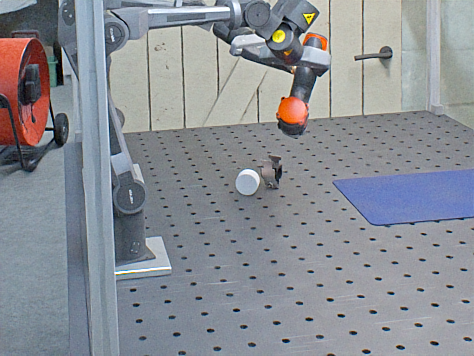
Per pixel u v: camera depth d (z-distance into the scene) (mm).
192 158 2054
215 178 1899
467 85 2771
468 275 1373
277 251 1492
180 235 1579
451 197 1723
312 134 2230
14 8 6759
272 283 1368
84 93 907
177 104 2556
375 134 2211
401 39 2582
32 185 4515
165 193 1811
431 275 1378
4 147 5075
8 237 3808
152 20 1402
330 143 2143
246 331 1217
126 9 1422
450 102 2771
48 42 7458
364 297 1309
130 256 1433
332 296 1316
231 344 1183
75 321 1270
